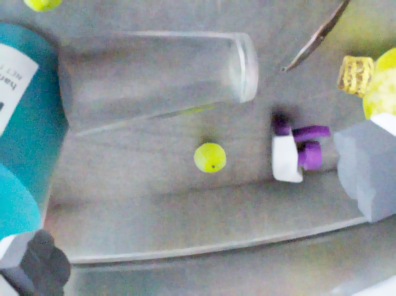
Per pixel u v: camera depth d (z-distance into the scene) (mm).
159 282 358
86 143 343
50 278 69
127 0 233
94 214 409
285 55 286
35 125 197
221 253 380
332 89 321
